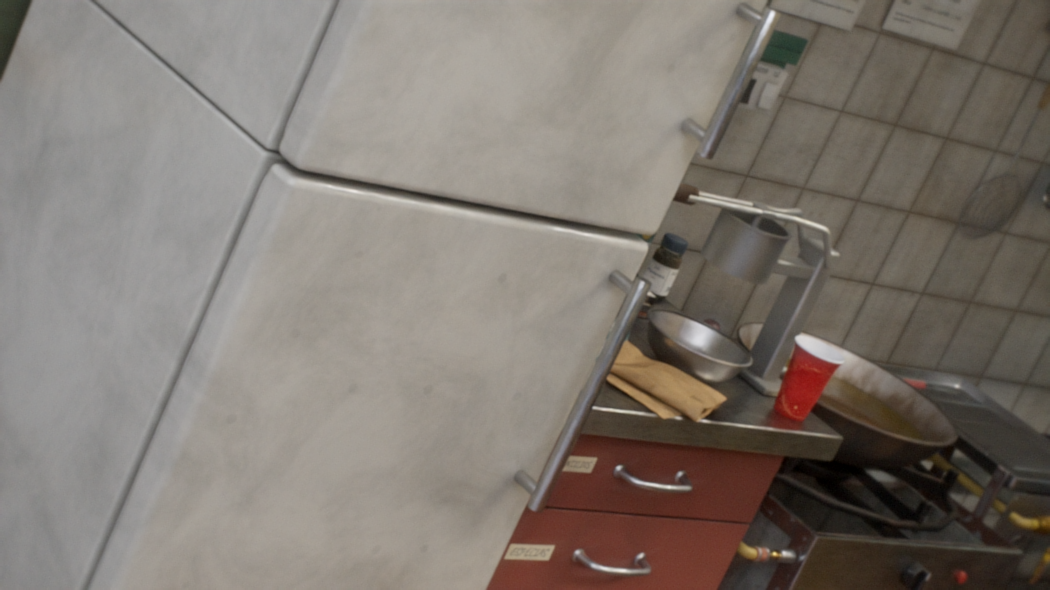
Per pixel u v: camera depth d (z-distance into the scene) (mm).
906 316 4861
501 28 2999
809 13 4275
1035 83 4742
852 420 4094
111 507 3103
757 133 4363
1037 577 4415
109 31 3219
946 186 4738
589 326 3341
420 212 3067
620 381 3627
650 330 3779
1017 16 4616
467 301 3187
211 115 3048
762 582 4020
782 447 3771
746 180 4405
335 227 2999
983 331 5031
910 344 4912
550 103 3104
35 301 3268
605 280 3316
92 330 3172
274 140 2968
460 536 3395
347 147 2950
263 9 3000
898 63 4488
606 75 3136
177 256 3064
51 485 3196
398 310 3125
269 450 3114
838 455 4183
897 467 4348
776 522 4009
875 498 4543
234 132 3012
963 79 4614
